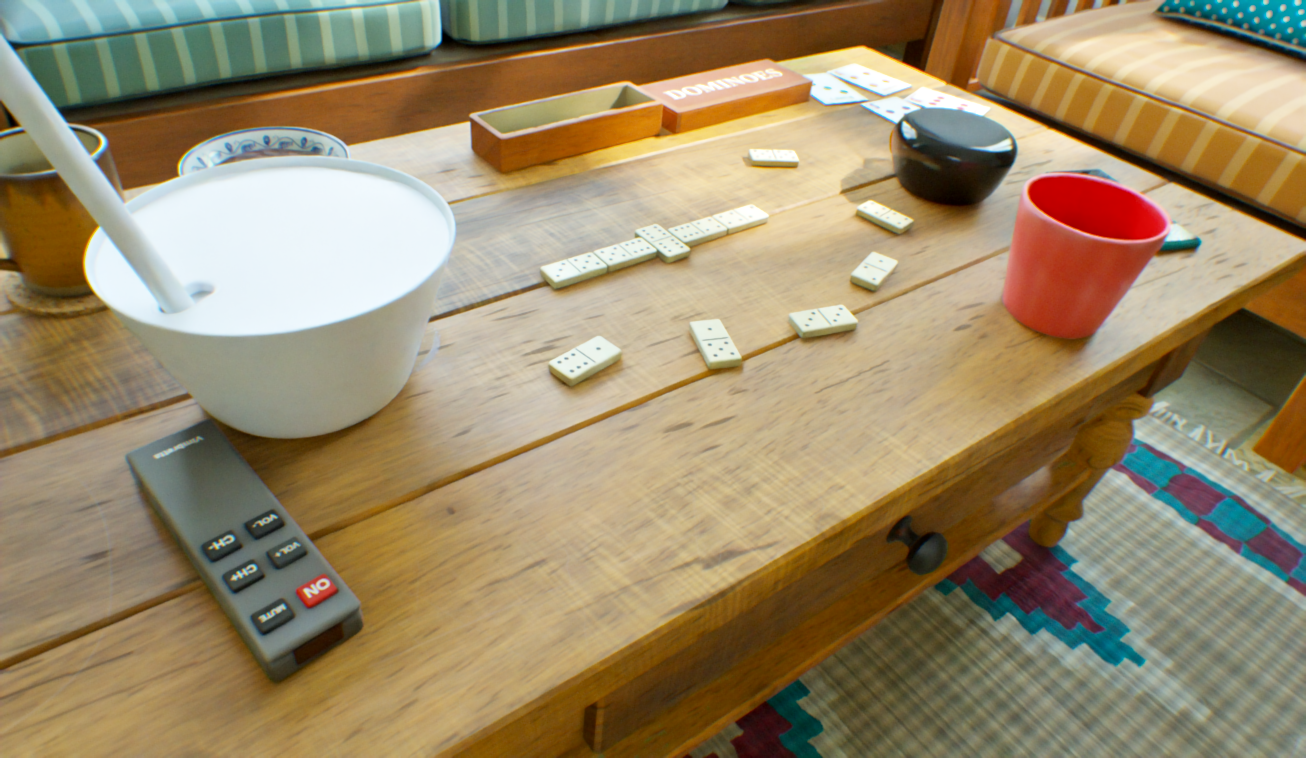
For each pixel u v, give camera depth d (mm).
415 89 1408
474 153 841
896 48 2610
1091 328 665
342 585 420
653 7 1593
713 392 589
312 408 492
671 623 445
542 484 511
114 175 594
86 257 466
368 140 1409
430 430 539
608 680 434
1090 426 982
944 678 948
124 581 437
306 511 482
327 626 404
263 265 483
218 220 516
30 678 393
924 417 586
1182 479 1225
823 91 1037
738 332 646
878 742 884
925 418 585
